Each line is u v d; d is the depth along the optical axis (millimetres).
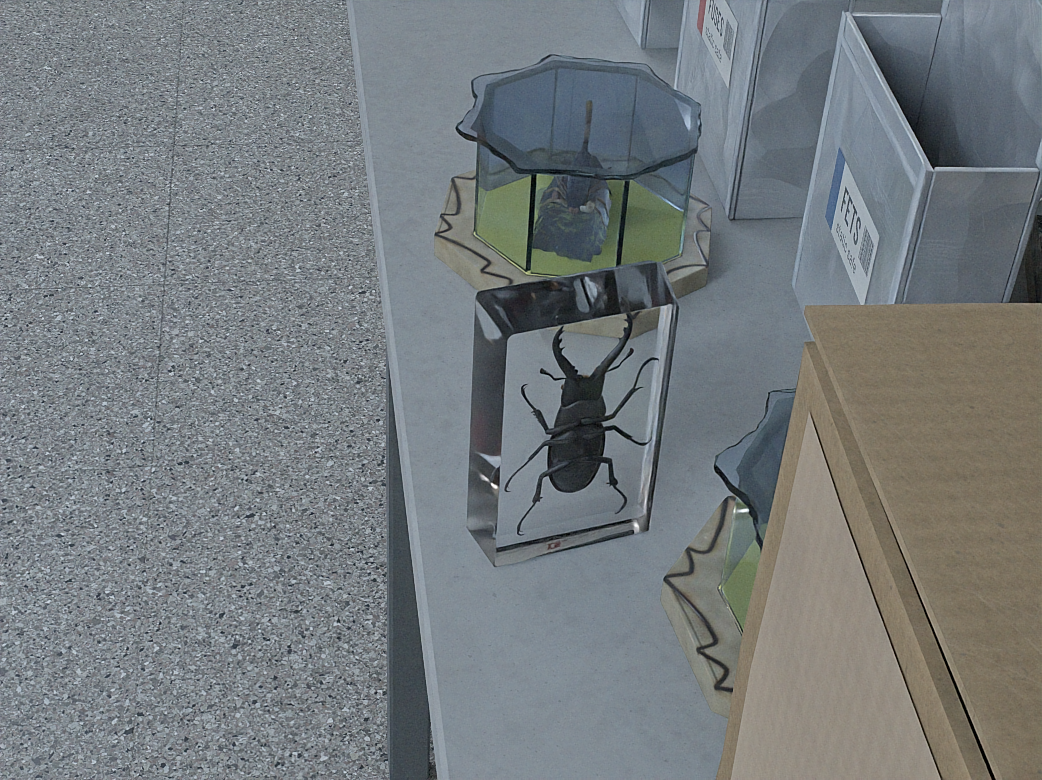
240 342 2177
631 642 563
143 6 2986
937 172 559
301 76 2797
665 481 632
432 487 622
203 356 2148
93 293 2250
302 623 1773
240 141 2608
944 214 570
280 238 2386
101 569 1824
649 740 529
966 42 634
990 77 609
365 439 2029
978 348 357
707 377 687
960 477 321
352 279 2310
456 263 737
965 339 359
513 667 551
